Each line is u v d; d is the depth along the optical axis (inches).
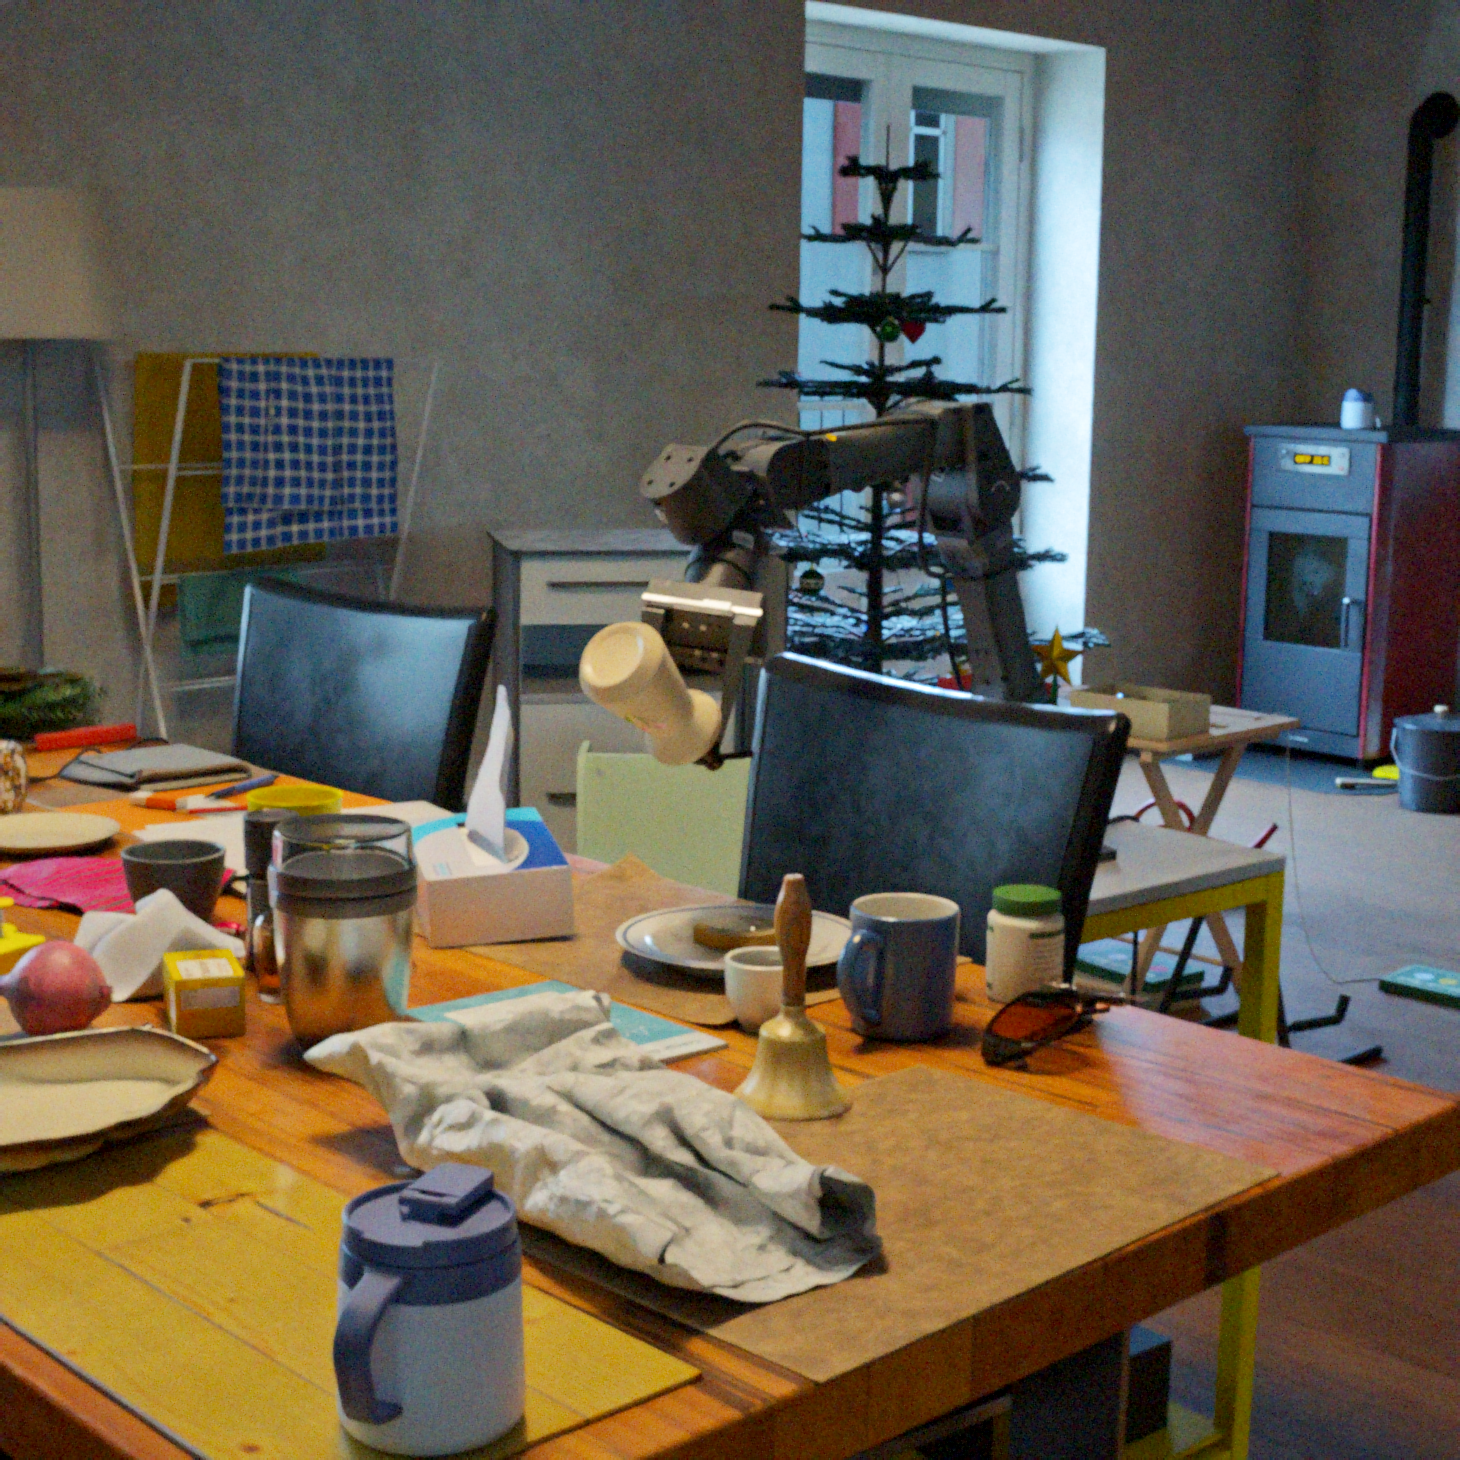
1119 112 268.03
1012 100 270.35
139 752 105.91
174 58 183.87
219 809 96.15
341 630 105.77
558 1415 43.57
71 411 181.97
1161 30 271.47
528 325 212.40
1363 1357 115.07
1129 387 276.30
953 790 78.88
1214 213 283.56
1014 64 269.53
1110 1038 68.15
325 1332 46.98
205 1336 46.65
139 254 184.18
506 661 174.87
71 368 181.46
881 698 82.15
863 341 259.58
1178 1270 53.97
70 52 177.63
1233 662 299.48
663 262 222.70
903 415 83.52
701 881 144.12
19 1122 57.87
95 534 184.91
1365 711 269.14
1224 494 293.00
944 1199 55.08
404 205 201.14
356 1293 40.57
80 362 181.92
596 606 168.71
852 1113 61.08
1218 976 184.13
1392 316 291.48
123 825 93.90
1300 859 226.06
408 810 95.03
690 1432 43.29
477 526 211.50
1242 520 296.57
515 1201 51.65
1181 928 198.95
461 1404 41.54
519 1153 51.49
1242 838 235.17
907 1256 51.63
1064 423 274.79
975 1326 48.78
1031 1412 73.50
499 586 178.77
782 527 79.12
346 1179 55.83
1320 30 294.31
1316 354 300.12
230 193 189.11
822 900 82.86
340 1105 61.15
